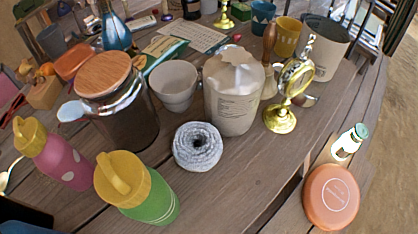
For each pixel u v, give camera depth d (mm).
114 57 258
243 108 285
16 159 297
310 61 282
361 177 579
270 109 380
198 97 415
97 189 151
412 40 2215
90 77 237
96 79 234
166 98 320
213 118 325
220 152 311
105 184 154
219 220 279
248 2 2284
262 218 926
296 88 295
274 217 536
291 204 555
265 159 335
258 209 287
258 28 516
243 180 315
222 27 564
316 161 633
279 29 427
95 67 249
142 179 158
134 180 157
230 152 345
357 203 504
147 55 420
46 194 287
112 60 255
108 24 410
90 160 335
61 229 252
